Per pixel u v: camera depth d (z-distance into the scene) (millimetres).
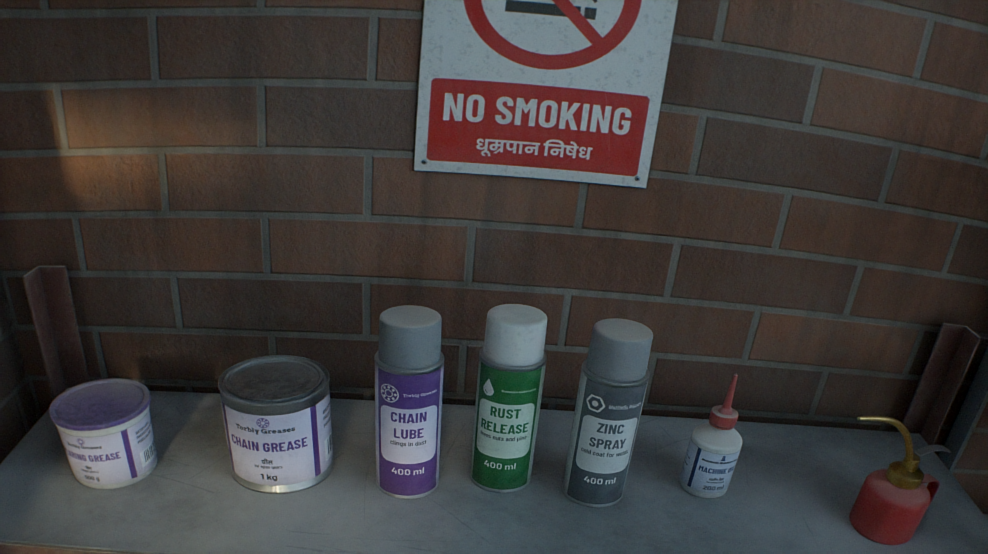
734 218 894
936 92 795
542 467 907
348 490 833
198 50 735
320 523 781
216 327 949
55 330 906
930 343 1012
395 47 753
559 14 736
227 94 769
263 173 830
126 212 843
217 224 864
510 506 838
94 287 900
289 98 779
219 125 790
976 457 1144
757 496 899
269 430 764
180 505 780
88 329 935
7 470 793
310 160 825
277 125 797
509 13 734
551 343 991
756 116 816
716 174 859
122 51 725
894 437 1058
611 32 750
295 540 755
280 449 781
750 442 1003
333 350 980
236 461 803
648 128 820
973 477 1170
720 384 1041
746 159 848
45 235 850
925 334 1002
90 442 743
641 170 851
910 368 1036
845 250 923
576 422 807
